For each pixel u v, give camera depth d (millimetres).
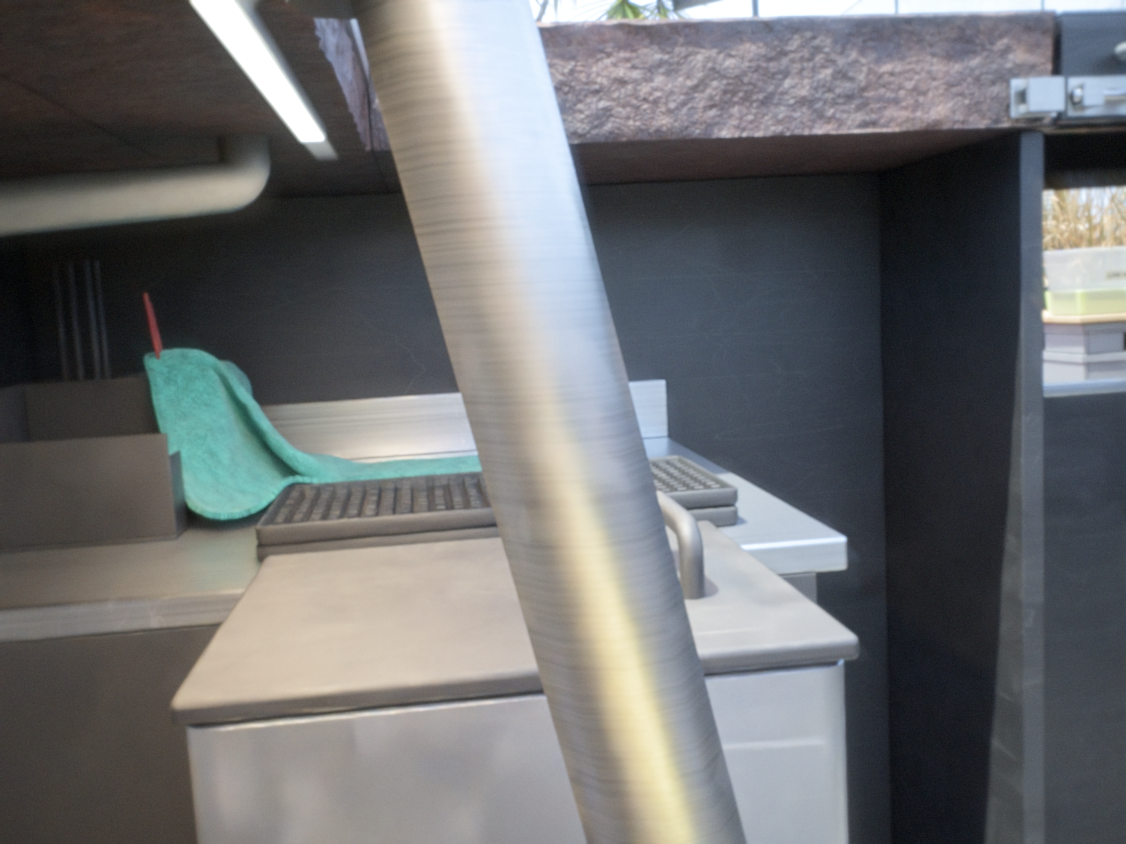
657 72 781
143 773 585
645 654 83
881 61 802
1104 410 1187
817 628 360
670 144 816
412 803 339
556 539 82
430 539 641
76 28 407
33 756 576
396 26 77
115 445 704
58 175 606
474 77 77
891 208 1079
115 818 585
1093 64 819
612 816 85
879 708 1170
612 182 1067
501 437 82
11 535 702
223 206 661
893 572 1135
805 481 1130
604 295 84
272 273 1039
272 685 334
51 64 460
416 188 80
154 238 1022
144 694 580
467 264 79
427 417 1059
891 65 802
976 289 922
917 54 804
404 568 474
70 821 583
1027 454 868
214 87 524
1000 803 941
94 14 389
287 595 440
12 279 977
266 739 331
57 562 668
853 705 1165
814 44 791
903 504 1099
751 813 354
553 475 81
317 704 330
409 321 1060
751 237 1094
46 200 594
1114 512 1203
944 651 1029
